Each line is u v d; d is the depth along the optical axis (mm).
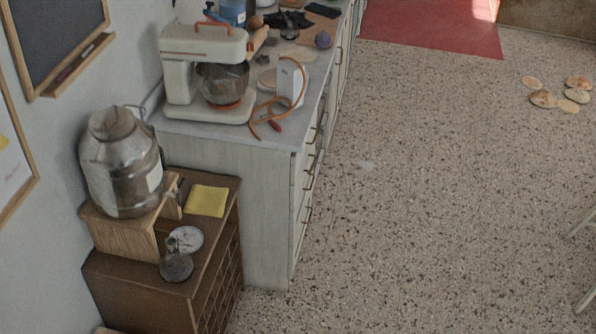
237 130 1948
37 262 1424
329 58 2353
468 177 3125
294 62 1938
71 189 1559
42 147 1377
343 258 2651
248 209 2158
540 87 3899
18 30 1174
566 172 3183
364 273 2583
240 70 2020
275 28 2548
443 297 2480
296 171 2007
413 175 3126
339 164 3182
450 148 3325
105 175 1458
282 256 2311
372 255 2669
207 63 1995
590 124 3584
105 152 1438
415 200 2970
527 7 4508
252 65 2291
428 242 2740
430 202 2961
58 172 1475
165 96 2102
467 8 4937
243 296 2463
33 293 1418
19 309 1356
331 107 2940
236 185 1990
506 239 2761
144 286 1639
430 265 2626
